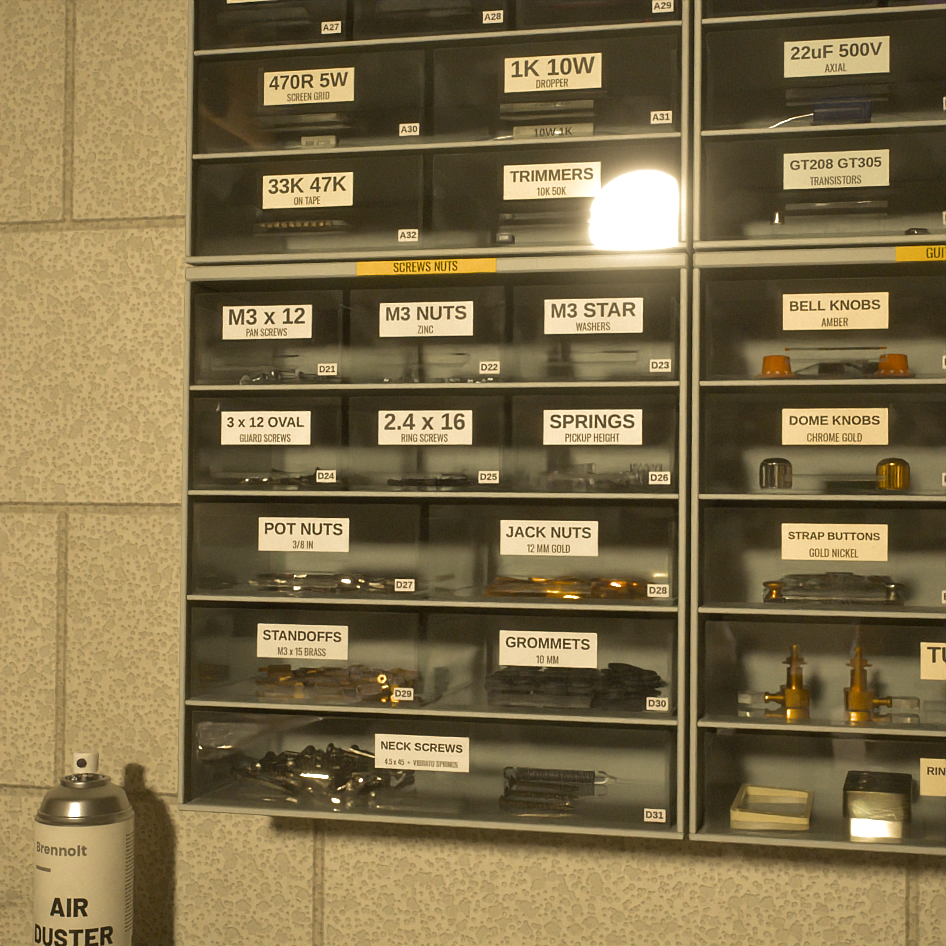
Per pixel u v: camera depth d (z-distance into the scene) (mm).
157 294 1080
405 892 1029
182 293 1075
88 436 1089
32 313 1101
